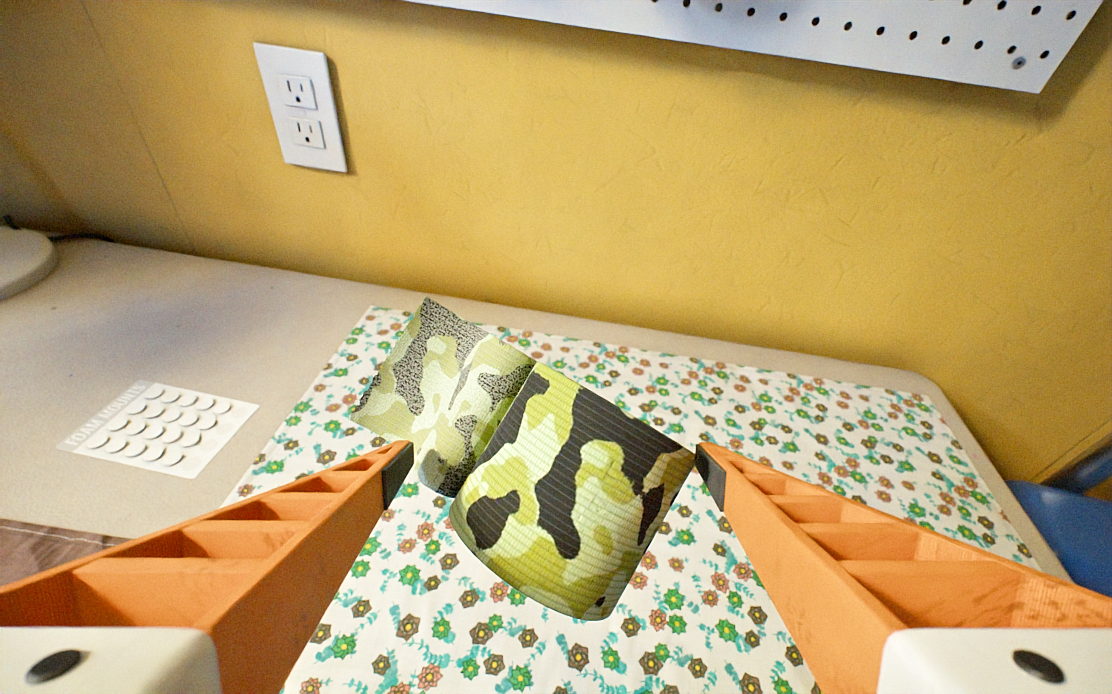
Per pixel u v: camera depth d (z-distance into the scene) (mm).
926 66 380
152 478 369
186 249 622
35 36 473
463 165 505
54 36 471
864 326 572
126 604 74
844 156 454
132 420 406
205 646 59
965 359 585
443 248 573
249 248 608
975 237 488
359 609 315
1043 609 73
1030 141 427
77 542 327
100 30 462
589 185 502
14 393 414
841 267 527
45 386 423
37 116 528
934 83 408
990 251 495
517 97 456
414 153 503
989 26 360
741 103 436
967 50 371
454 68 446
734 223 509
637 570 355
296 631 80
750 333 599
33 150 556
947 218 479
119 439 389
